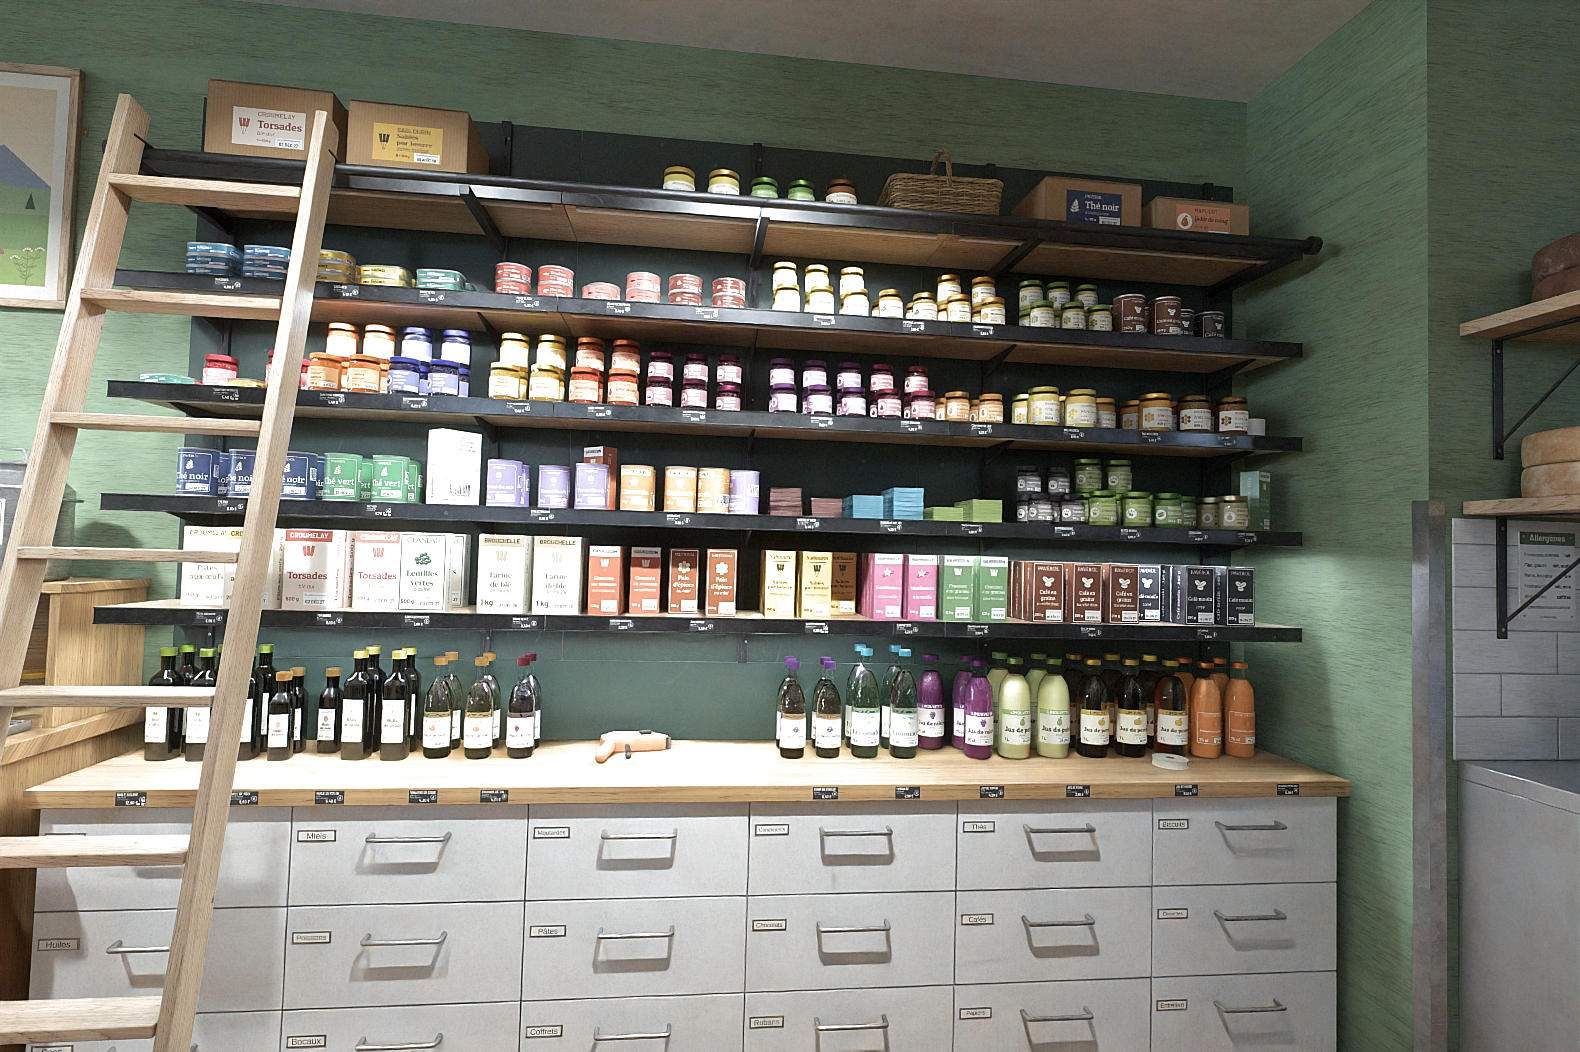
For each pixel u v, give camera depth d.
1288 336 2.234
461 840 1.713
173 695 1.389
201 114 2.080
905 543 2.254
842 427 1.961
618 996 1.740
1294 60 2.227
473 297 1.867
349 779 1.729
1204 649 2.335
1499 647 1.794
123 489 2.026
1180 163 2.404
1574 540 1.822
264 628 2.047
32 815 1.662
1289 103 2.259
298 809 1.677
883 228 1.990
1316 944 1.938
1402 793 1.835
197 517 1.962
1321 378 2.112
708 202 1.861
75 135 2.024
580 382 1.913
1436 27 1.839
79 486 2.014
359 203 1.953
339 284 1.833
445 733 1.908
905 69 2.312
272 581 1.816
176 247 2.061
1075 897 1.870
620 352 2.012
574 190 1.821
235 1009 1.649
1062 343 2.069
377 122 1.879
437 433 1.916
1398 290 1.888
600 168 2.190
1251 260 2.142
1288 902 1.933
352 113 1.871
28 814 1.652
